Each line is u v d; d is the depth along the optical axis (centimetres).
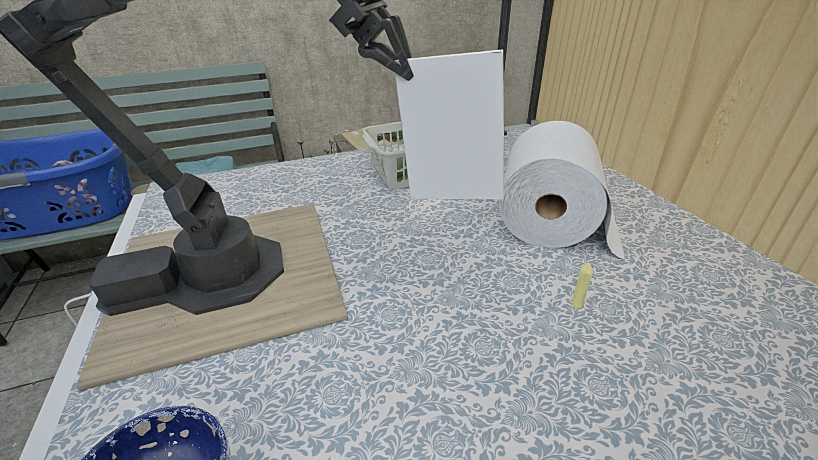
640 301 67.7
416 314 66.4
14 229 154.6
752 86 72.9
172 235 85.0
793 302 66.7
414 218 90.3
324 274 73.5
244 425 51.5
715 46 77.4
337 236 85.2
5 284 191.4
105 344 61.4
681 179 89.8
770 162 72.7
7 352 161.1
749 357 58.1
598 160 78.8
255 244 74.2
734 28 73.7
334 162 115.3
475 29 216.5
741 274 72.6
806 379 55.0
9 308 181.6
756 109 73.1
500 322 64.6
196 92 180.3
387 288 71.7
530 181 73.5
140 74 171.6
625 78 98.3
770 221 74.7
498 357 59.1
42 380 150.0
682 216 88.4
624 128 101.6
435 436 49.7
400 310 67.3
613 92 102.6
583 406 52.5
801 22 64.6
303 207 93.1
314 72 200.7
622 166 104.7
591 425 50.4
